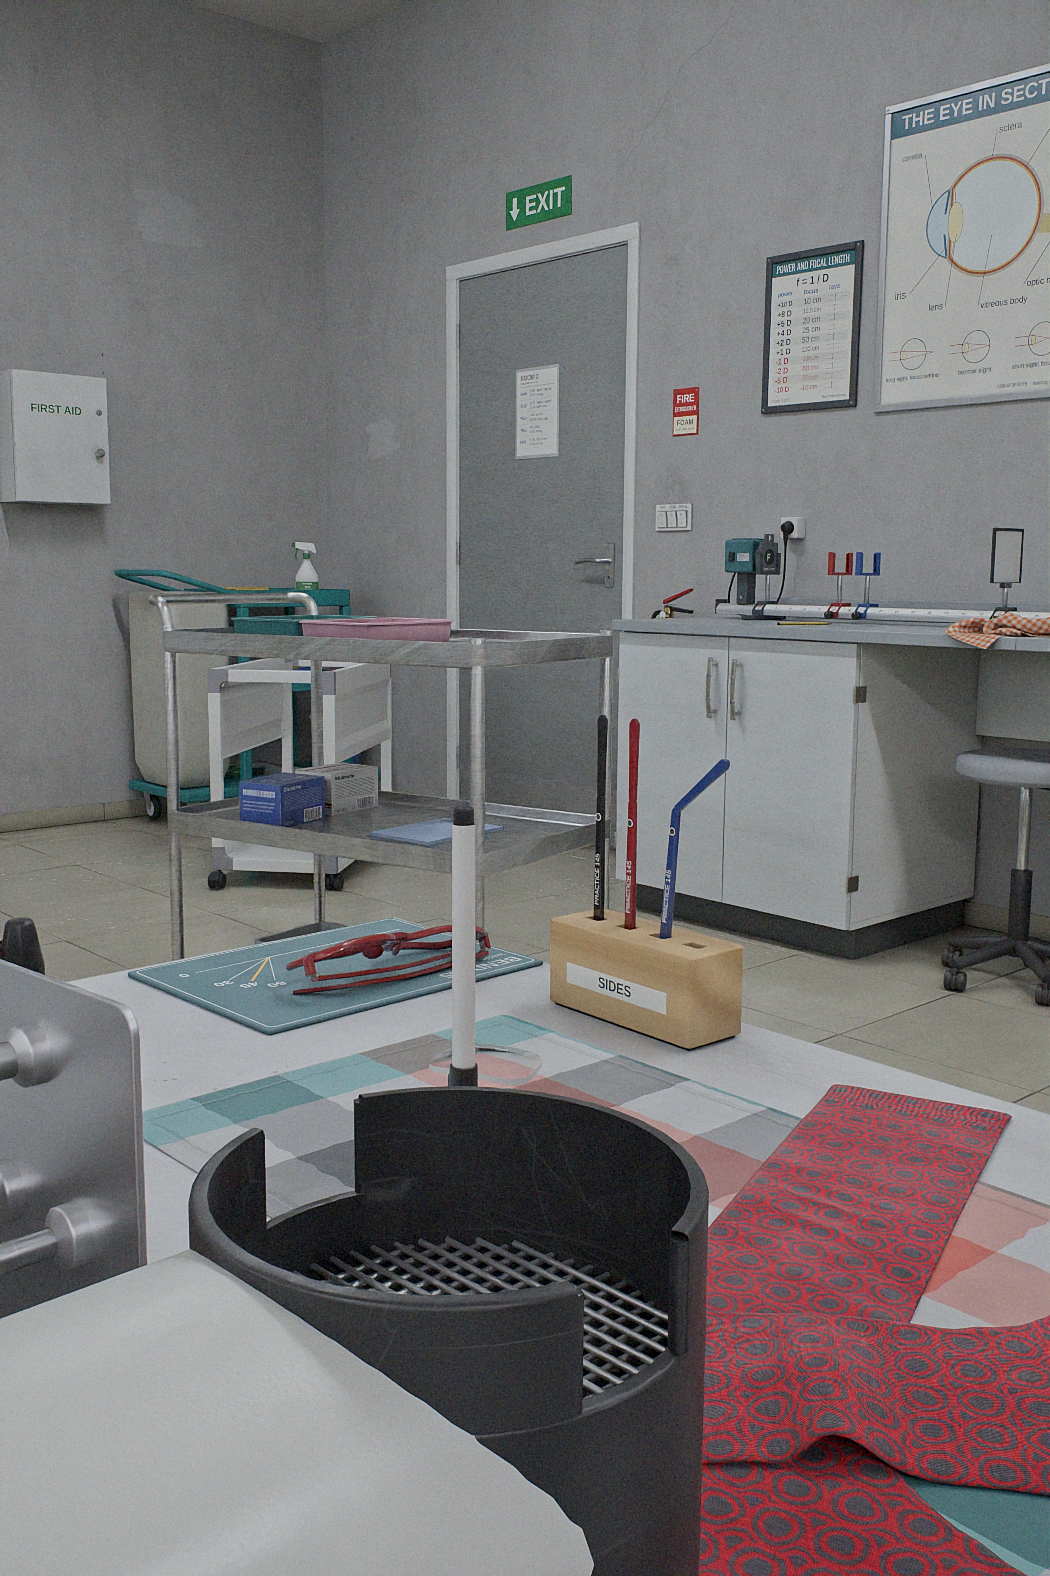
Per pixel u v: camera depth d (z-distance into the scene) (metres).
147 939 3.860
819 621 4.065
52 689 5.455
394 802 3.040
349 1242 0.259
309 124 5.925
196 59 5.560
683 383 4.662
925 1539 0.347
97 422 5.300
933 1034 3.111
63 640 5.463
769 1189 0.542
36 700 5.418
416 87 5.505
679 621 3.995
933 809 3.837
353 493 6.048
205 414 5.756
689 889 4.003
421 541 5.741
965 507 3.959
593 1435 0.193
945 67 3.881
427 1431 0.184
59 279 5.296
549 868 4.805
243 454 5.891
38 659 5.405
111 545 5.550
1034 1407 0.402
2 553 5.268
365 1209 0.260
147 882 4.554
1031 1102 2.717
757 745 3.777
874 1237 0.504
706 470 4.625
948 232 3.913
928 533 4.051
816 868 3.673
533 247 5.095
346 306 5.963
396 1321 0.185
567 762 5.236
